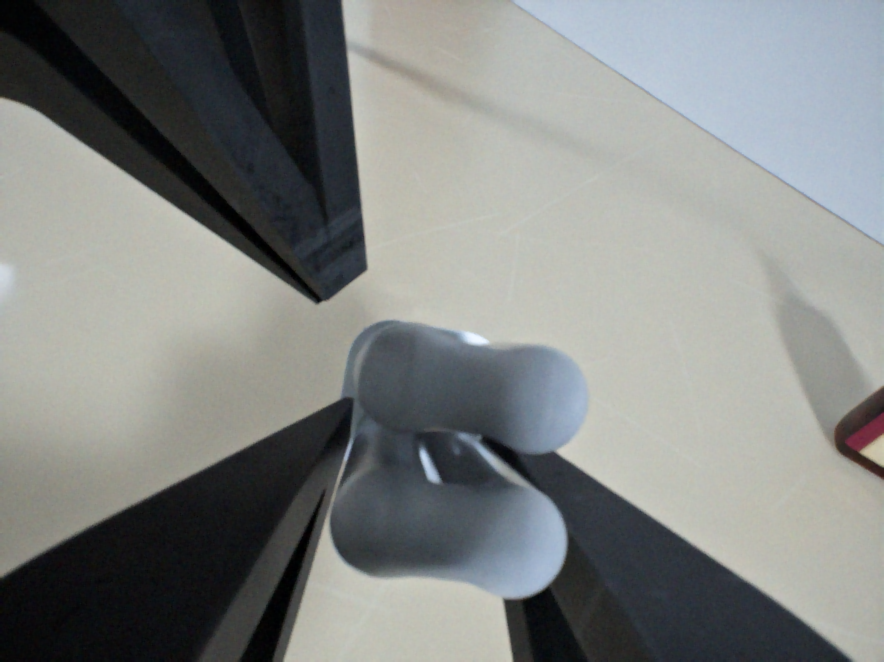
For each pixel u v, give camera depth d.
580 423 0.057
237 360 0.358
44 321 0.356
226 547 0.056
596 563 0.062
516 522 0.055
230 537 0.058
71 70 0.085
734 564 0.319
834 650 0.053
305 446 0.081
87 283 0.381
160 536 0.056
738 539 0.329
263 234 0.090
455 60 0.705
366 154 0.536
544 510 0.056
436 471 0.083
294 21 0.081
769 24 0.588
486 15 0.821
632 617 0.054
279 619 0.076
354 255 0.098
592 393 0.385
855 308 0.492
